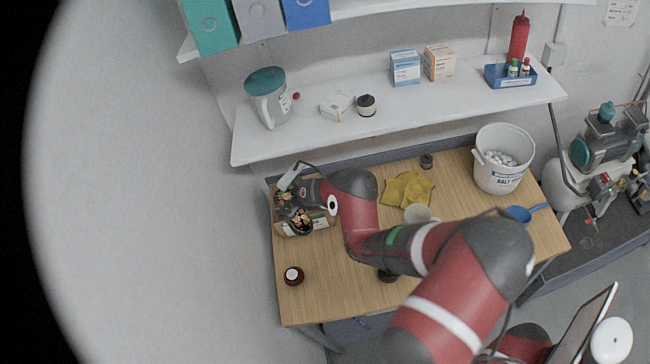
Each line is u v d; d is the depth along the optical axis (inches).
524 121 53.90
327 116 33.83
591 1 25.45
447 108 34.30
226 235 31.97
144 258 16.31
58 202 9.28
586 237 59.61
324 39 34.67
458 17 36.23
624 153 46.69
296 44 34.19
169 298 17.77
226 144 38.11
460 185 48.77
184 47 21.64
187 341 17.83
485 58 40.08
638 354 55.23
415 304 12.85
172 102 24.64
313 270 41.35
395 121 33.37
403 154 51.23
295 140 32.39
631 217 61.18
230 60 33.11
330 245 43.59
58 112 9.79
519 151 47.62
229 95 36.54
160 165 21.23
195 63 30.77
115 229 13.97
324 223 44.19
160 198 20.35
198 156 29.04
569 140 62.13
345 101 33.20
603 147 44.39
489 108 34.20
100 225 12.57
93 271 10.88
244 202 40.74
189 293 20.80
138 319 13.41
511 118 52.50
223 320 24.91
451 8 35.10
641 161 62.91
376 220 29.02
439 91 36.07
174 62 25.46
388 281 39.37
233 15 19.52
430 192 47.69
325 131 32.94
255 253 39.92
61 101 10.03
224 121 38.66
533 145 43.54
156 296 16.28
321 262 42.05
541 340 23.38
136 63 18.52
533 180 48.64
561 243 41.71
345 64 37.94
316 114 34.59
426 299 12.80
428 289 13.25
